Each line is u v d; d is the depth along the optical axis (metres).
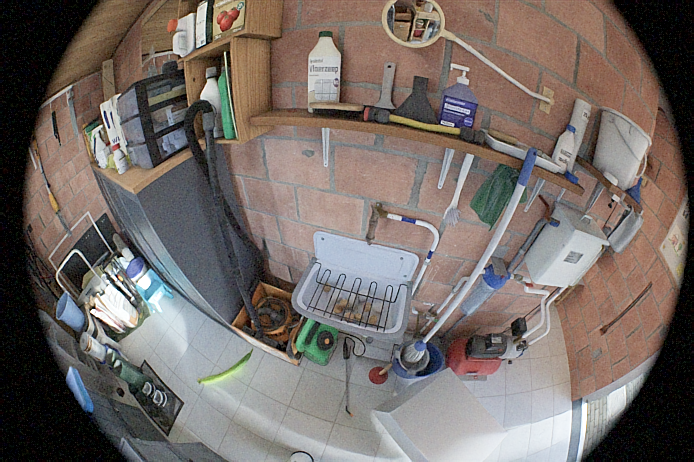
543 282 0.544
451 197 0.662
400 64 0.462
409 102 0.434
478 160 0.558
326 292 1.019
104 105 0.415
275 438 0.672
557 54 0.256
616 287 0.611
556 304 1.365
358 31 0.427
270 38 0.456
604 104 0.239
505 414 0.710
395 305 0.957
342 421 0.837
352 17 0.401
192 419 0.576
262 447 0.593
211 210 0.775
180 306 1.276
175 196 0.567
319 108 0.470
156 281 1.284
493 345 0.791
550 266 0.496
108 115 0.471
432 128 0.431
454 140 0.418
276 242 1.102
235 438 0.589
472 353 0.847
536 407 0.647
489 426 0.409
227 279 0.942
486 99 0.443
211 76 0.459
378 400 0.964
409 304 0.852
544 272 0.520
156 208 0.487
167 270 0.944
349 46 0.461
